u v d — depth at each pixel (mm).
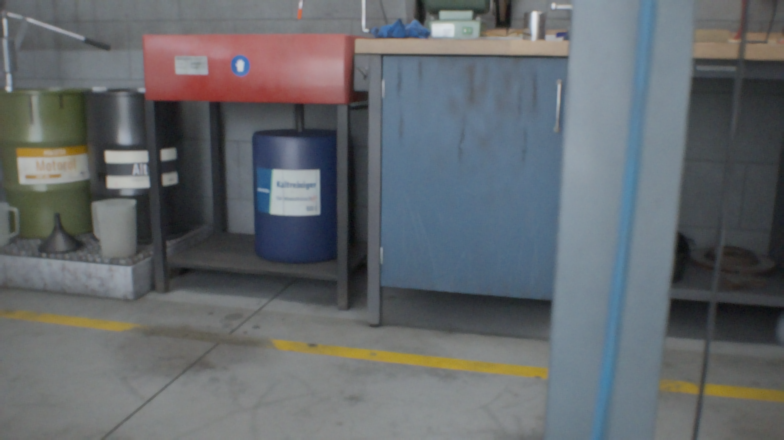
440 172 2088
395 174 2122
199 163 3015
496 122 2021
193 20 2888
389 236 2166
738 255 2331
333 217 2544
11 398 1729
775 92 2442
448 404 1744
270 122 2902
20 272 2545
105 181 2634
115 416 1655
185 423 1631
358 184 2869
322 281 2712
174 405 1716
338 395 1784
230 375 1888
